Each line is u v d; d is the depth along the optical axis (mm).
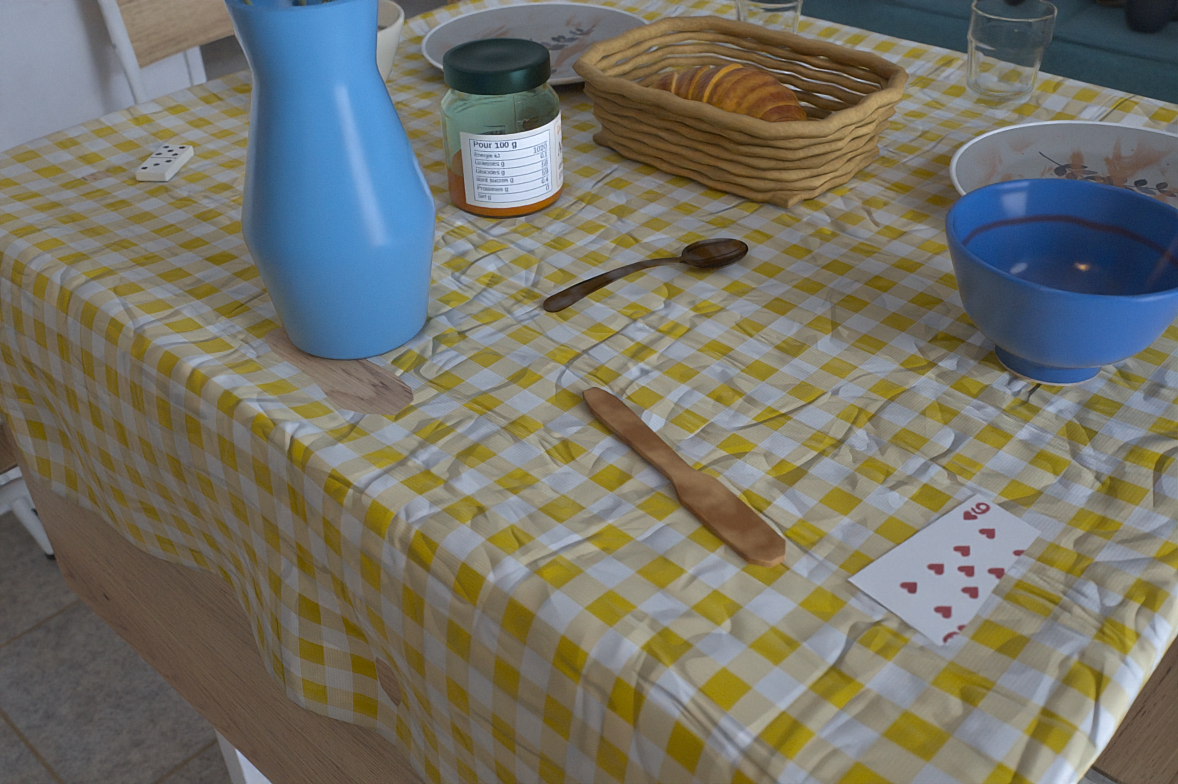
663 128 786
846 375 609
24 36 1345
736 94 795
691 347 634
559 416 586
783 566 494
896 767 405
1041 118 879
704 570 491
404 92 954
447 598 503
